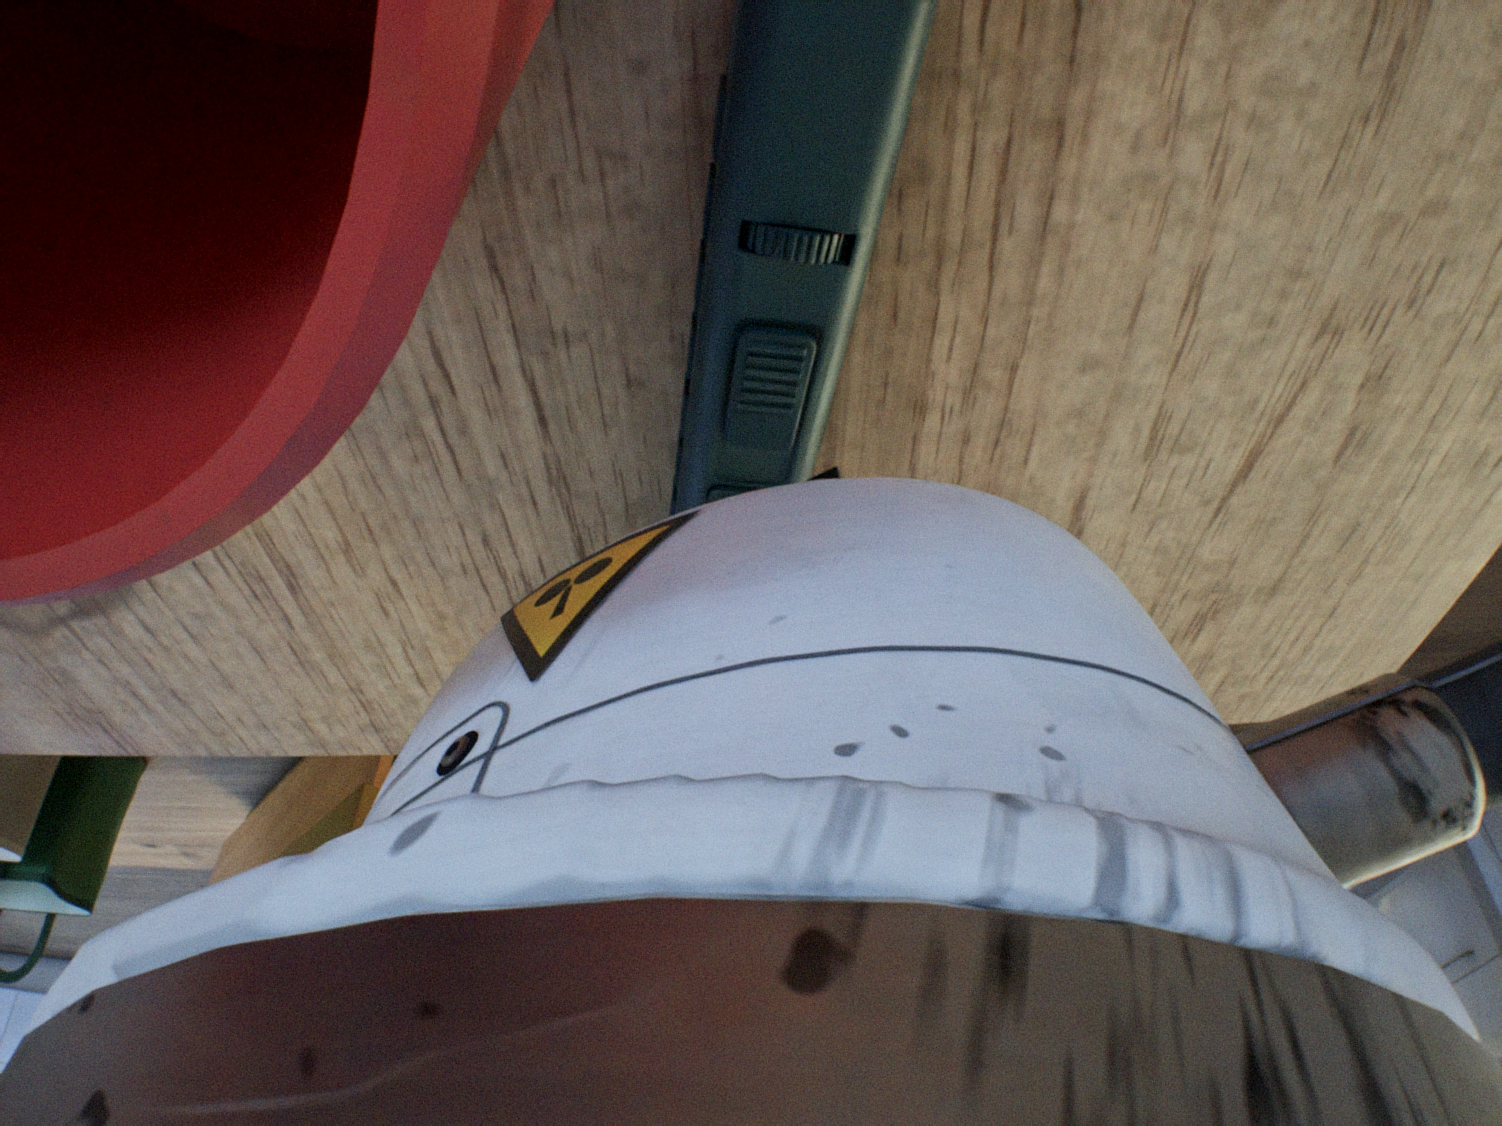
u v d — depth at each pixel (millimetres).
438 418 155
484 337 143
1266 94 113
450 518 174
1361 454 165
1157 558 187
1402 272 134
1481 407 155
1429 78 109
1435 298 137
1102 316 142
